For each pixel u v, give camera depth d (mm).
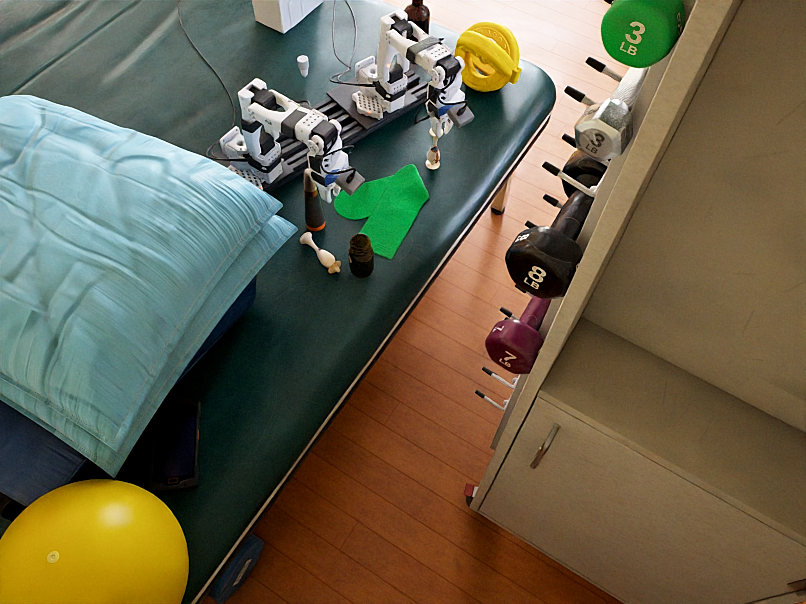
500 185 1503
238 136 1314
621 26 511
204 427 1117
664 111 449
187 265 936
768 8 487
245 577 1455
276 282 1268
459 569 1486
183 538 905
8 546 800
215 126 1477
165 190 937
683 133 607
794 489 790
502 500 1267
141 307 885
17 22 1648
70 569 771
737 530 837
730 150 593
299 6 1640
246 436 1110
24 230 882
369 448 1625
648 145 477
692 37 400
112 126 1021
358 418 1664
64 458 910
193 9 1689
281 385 1159
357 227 1339
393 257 1303
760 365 782
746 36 511
